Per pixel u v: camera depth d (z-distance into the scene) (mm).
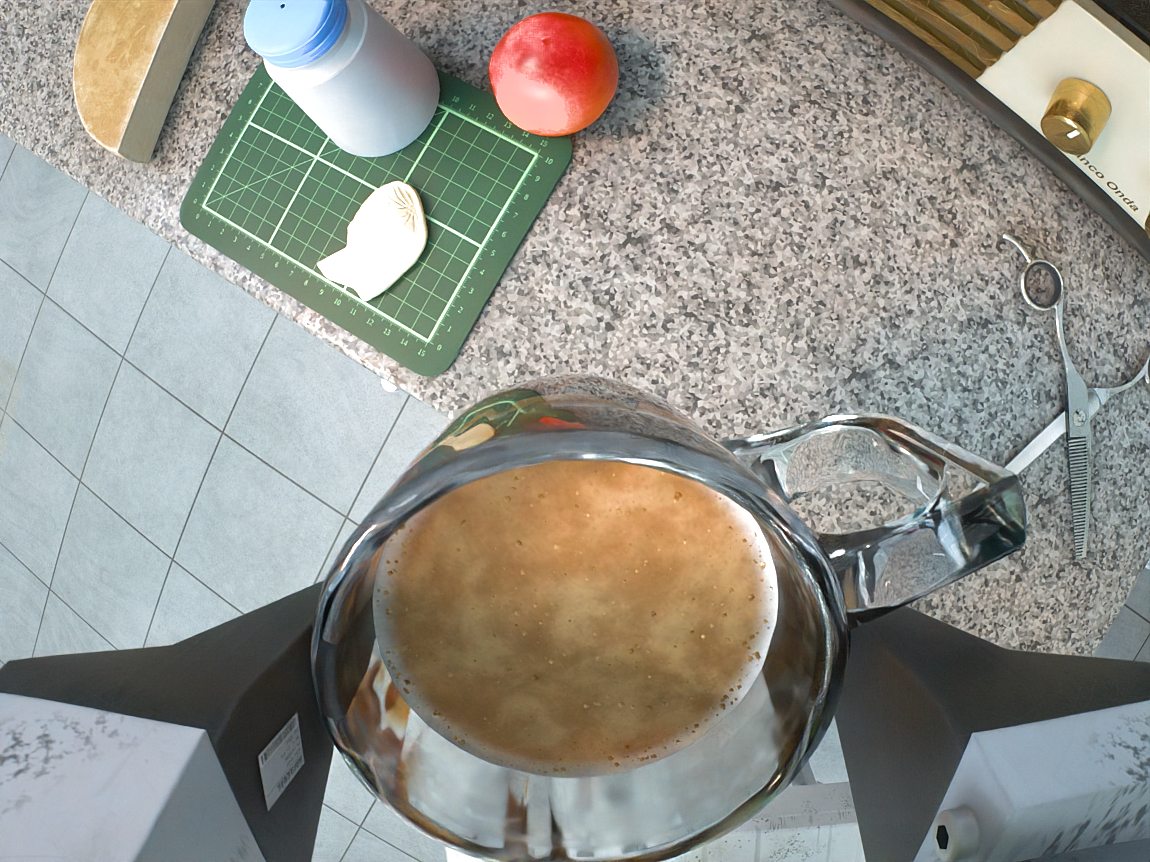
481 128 322
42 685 69
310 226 331
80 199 1249
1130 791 56
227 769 68
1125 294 310
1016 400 319
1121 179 269
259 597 1284
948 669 82
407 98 293
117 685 71
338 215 330
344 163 328
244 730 73
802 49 313
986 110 293
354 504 1255
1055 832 58
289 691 88
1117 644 1187
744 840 377
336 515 1259
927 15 265
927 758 75
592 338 330
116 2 303
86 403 1281
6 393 1297
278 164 330
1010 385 319
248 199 332
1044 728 65
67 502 1303
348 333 337
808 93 314
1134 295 310
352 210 329
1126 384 309
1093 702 71
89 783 55
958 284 317
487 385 334
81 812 52
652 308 327
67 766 56
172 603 1300
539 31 271
